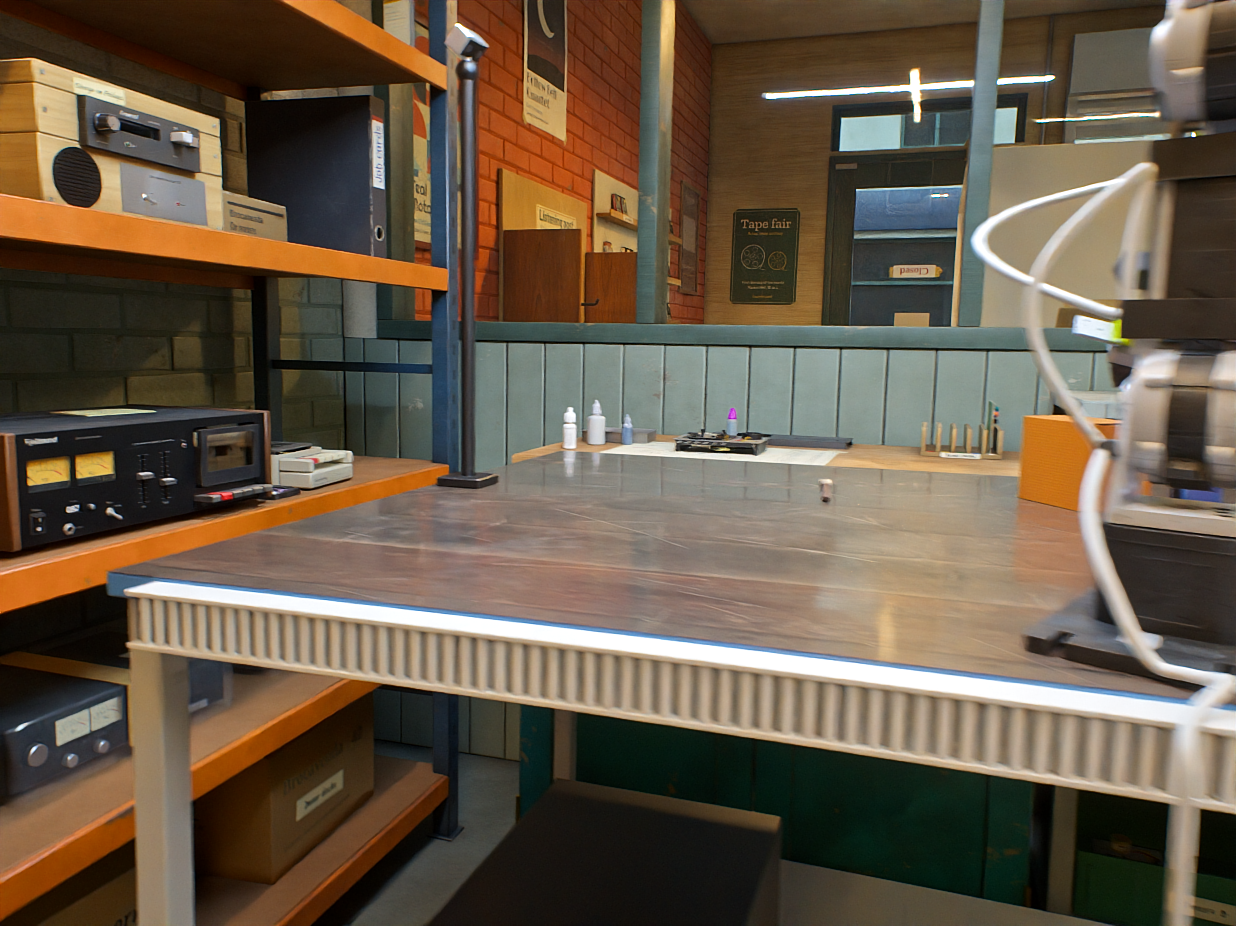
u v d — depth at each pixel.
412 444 2.443
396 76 1.904
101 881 1.372
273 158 1.928
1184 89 0.612
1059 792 1.623
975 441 2.036
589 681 0.616
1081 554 0.904
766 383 2.155
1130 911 1.667
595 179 4.159
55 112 1.150
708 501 1.162
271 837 1.628
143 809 0.799
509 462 2.367
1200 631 0.606
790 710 0.576
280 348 2.115
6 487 1.070
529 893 0.996
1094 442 0.643
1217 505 0.652
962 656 0.598
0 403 1.581
